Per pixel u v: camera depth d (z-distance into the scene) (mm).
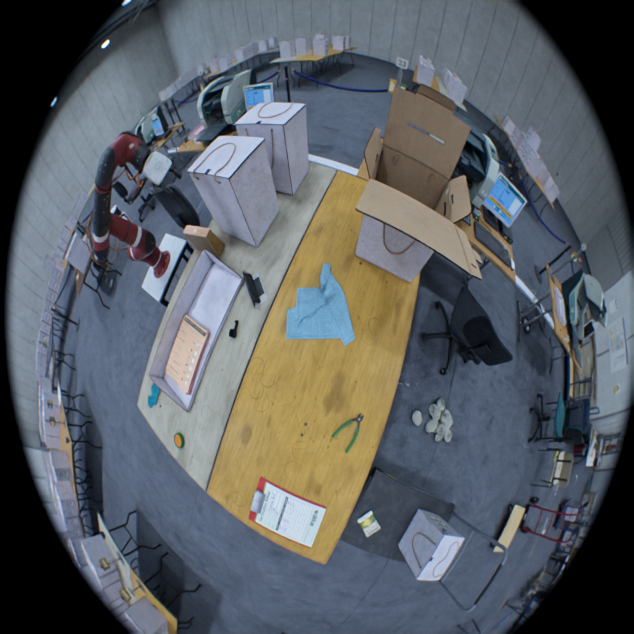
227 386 797
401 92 448
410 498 1070
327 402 784
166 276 1089
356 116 2747
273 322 881
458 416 1405
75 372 1347
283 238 1008
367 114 2798
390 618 689
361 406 777
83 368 1407
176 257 1130
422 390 1495
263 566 1012
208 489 647
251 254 984
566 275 1972
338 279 938
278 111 757
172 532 986
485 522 977
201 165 646
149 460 1226
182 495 1170
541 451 1061
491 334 800
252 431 745
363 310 894
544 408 1252
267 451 723
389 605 787
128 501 958
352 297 912
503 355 783
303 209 1065
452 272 1817
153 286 1070
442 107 410
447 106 394
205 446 712
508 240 1085
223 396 784
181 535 1000
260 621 682
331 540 597
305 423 759
